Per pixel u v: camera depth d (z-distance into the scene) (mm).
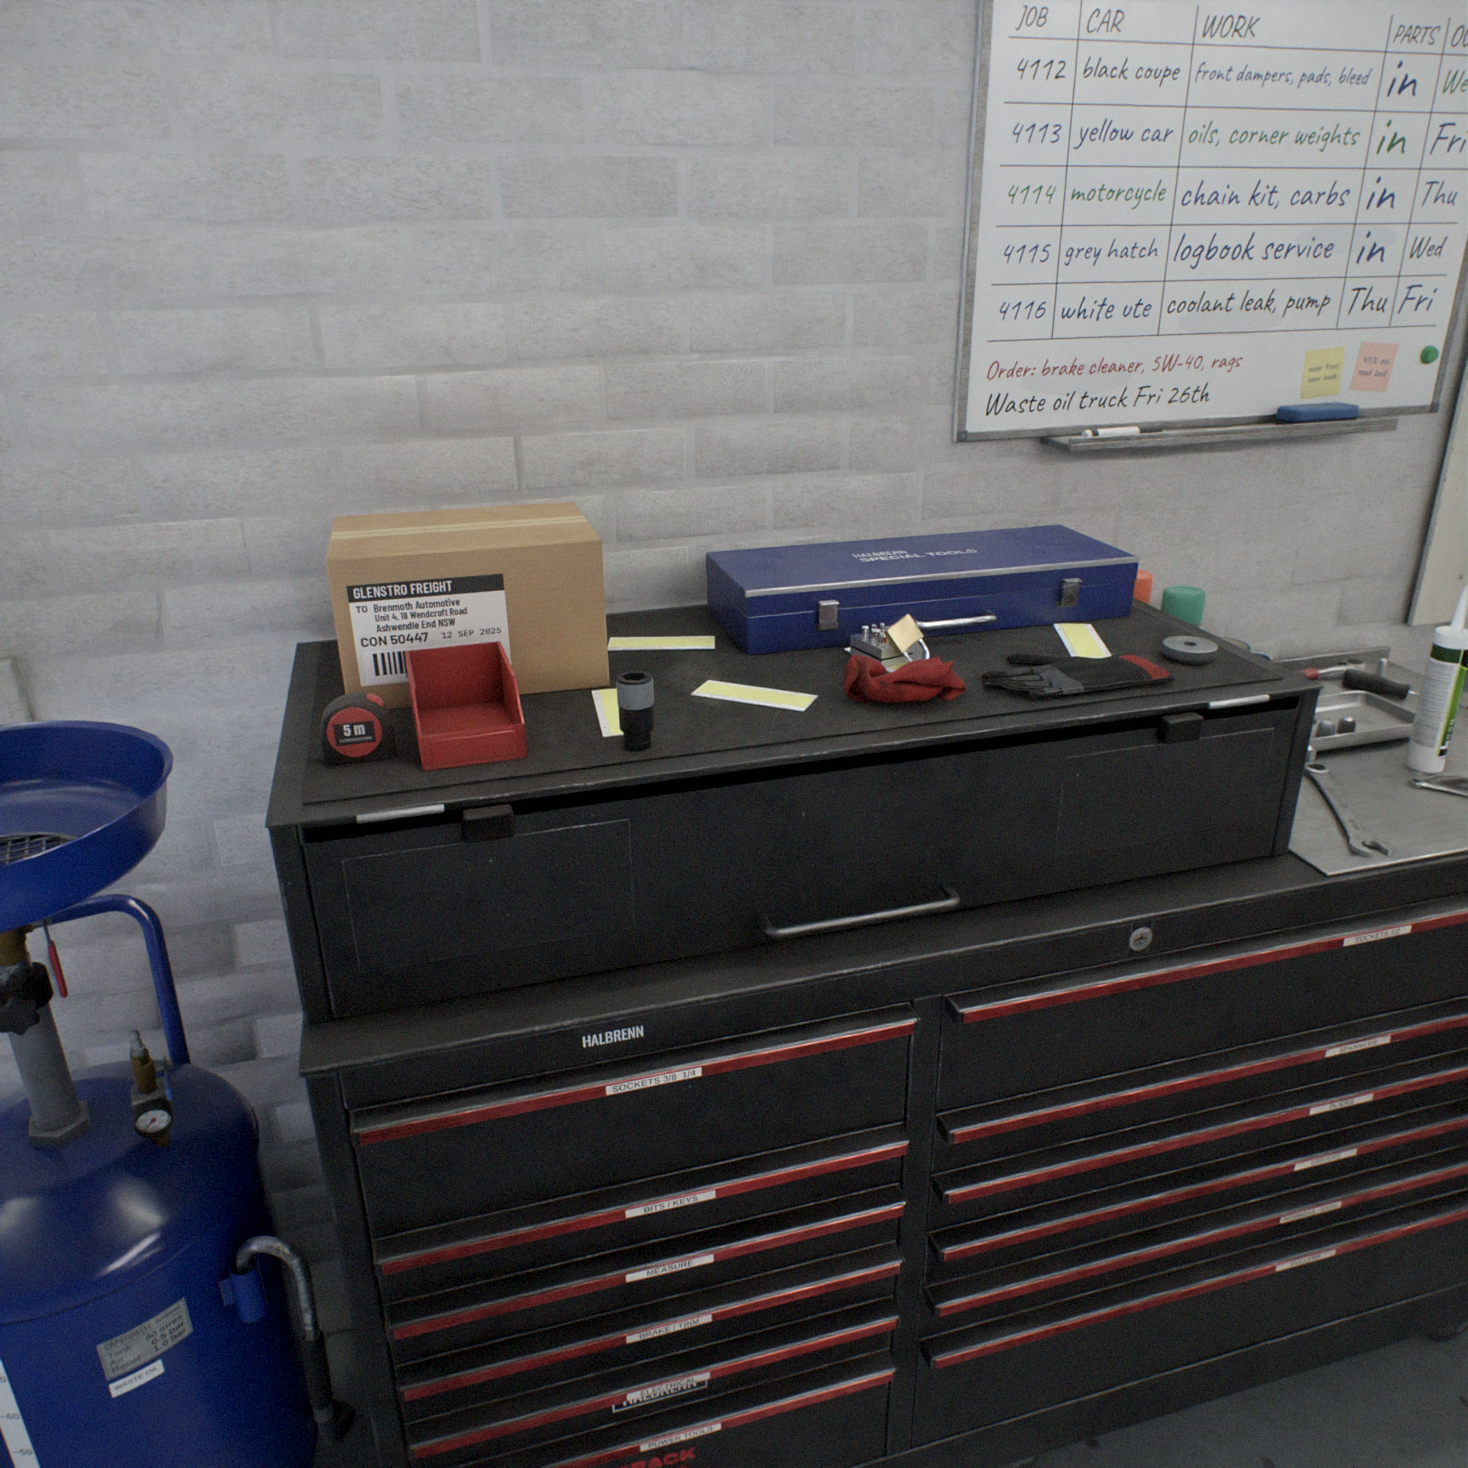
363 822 1092
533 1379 1344
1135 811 1362
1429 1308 1833
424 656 1291
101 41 1290
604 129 1465
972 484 1794
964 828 1302
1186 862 1417
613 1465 1437
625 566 1685
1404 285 1862
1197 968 1356
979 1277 1492
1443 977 1540
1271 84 1675
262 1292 1400
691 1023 1215
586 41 1423
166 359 1423
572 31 1415
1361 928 1420
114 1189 1338
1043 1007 1353
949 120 1580
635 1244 1313
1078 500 1857
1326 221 1781
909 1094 1342
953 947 1280
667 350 1588
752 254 1572
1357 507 2020
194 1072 1564
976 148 1588
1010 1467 1801
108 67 1301
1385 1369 1970
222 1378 1426
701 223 1541
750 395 1644
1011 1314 1548
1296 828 1515
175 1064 1583
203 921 1705
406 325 1485
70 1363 1286
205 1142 1431
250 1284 1380
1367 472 1996
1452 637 1590
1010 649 1494
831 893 1283
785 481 1707
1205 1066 1444
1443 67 1741
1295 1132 1574
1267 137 1703
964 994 1305
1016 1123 1368
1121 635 1542
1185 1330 1673
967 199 1623
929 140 1582
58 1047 1359
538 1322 1313
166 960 1629
